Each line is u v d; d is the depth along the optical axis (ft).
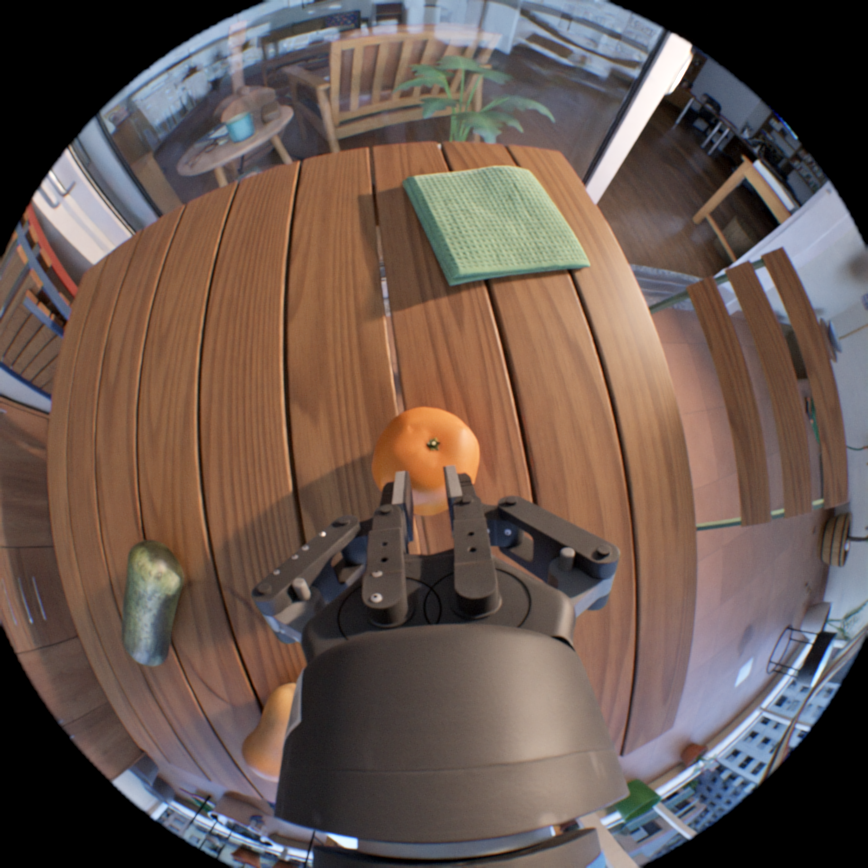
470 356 0.864
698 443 3.514
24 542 1.386
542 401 0.860
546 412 0.856
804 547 3.495
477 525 0.393
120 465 0.744
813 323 0.696
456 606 0.298
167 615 0.615
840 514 2.992
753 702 2.858
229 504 0.766
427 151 0.993
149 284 0.840
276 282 0.863
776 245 2.159
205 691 0.658
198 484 0.767
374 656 0.169
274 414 0.808
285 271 0.879
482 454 0.829
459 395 0.847
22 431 1.688
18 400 1.555
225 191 0.920
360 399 0.829
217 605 0.719
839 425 0.625
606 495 0.836
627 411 0.876
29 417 1.880
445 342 0.865
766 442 3.664
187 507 0.753
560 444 0.847
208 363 0.814
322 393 0.824
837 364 3.110
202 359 0.839
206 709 0.643
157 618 0.581
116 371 0.785
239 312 0.842
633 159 4.505
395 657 0.166
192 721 0.619
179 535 0.738
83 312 0.802
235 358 0.822
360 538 0.451
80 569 0.654
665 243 4.037
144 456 0.759
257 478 0.782
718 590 3.247
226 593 0.728
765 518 1.061
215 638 0.700
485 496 0.815
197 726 0.617
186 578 0.721
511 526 0.450
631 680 0.758
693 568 0.823
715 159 5.773
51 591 1.727
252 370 0.821
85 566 0.662
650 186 4.345
